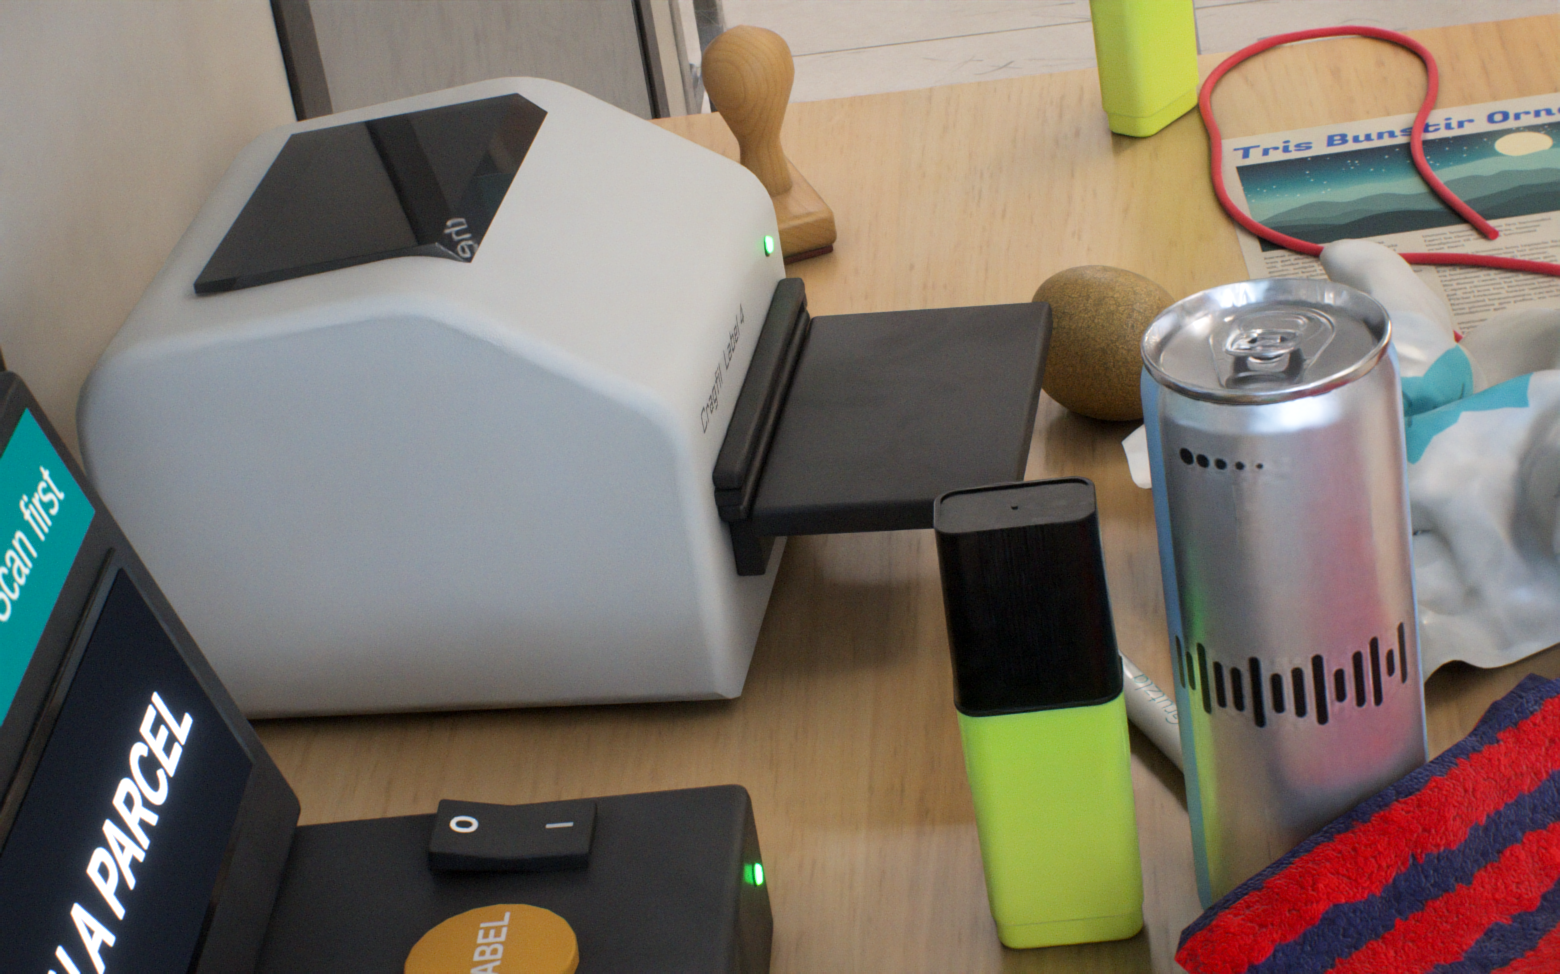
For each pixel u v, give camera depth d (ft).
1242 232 3.924
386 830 2.859
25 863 2.412
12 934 2.361
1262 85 4.269
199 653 2.803
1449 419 3.146
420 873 2.798
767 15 13.053
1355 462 2.566
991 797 2.766
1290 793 2.685
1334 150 4.075
